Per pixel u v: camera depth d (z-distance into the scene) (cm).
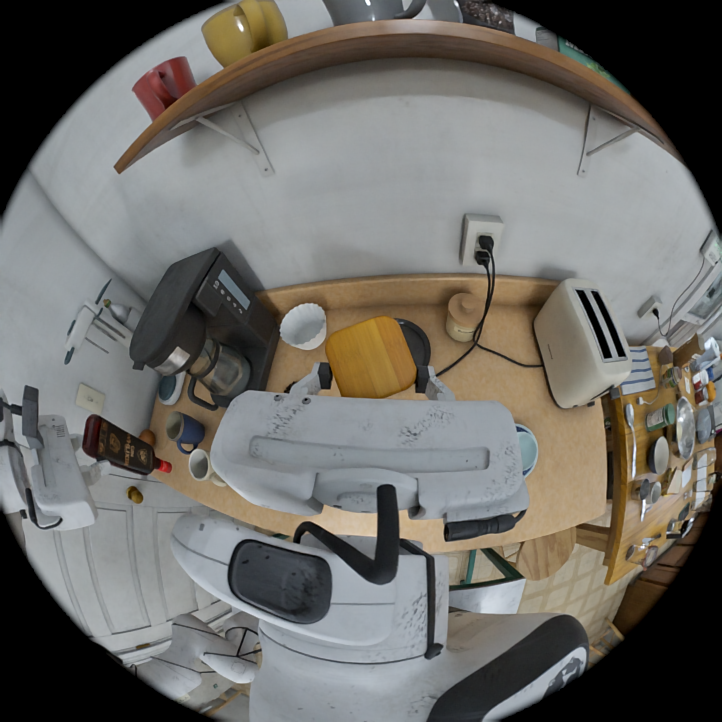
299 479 10.7
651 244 19.8
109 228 32.5
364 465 12.2
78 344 29.9
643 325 47.0
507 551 89.7
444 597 5.8
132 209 30.7
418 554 7.0
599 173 16.3
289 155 28.9
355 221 42.8
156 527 57.3
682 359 30.2
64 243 23.4
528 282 48.1
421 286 56.3
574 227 30.7
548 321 43.5
